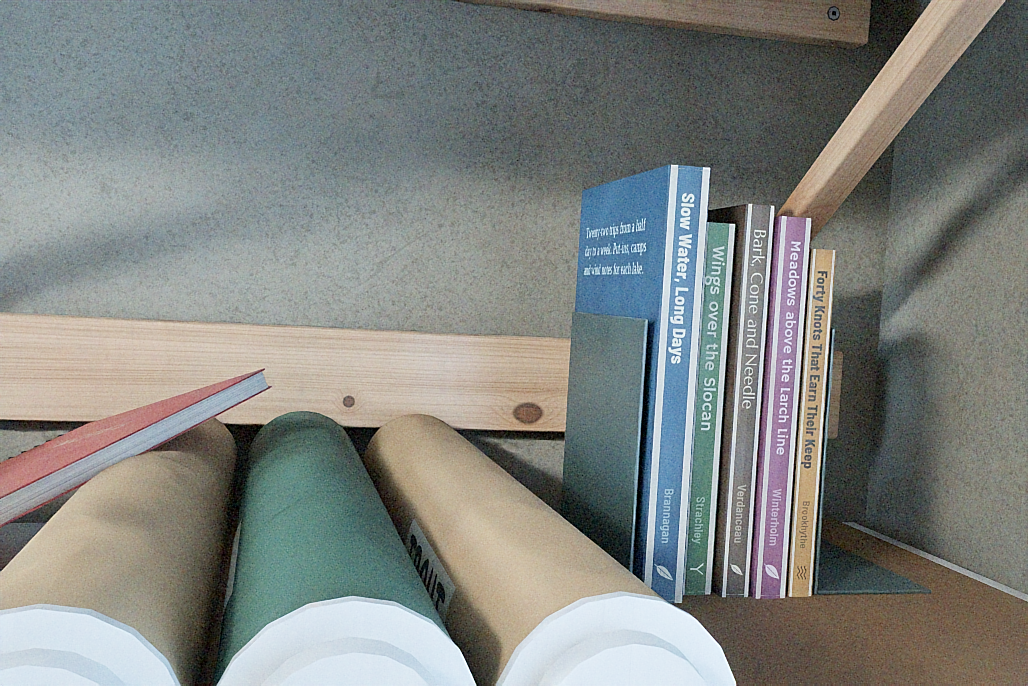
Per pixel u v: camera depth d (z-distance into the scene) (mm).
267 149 633
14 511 386
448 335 648
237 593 303
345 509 354
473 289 670
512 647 265
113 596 253
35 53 599
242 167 630
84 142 608
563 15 672
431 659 251
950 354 666
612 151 686
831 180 546
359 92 644
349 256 649
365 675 240
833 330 511
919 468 692
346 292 650
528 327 680
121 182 614
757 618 473
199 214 626
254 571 306
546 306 682
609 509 519
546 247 680
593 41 678
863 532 673
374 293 654
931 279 688
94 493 365
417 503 438
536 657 258
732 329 502
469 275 668
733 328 501
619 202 542
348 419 636
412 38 650
